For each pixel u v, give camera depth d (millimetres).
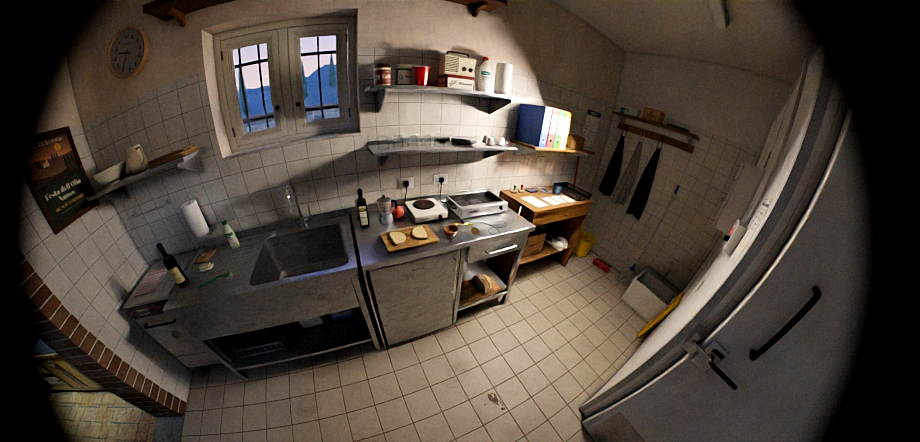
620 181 2207
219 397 981
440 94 1303
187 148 672
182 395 824
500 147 1435
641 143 1846
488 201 1611
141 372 555
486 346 1673
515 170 1942
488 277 1934
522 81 1456
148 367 627
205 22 451
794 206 206
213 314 800
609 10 948
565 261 2518
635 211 2107
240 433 842
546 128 1460
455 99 1362
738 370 344
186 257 970
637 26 996
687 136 1378
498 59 1289
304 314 1078
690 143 1363
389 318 1401
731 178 1084
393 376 1422
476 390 1369
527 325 1848
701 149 1288
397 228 1384
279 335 1354
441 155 1569
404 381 1399
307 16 769
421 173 1585
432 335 1740
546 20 1187
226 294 804
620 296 2134
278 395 1146
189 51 490
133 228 702
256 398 1079
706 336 509
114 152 445
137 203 670
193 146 725
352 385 1326
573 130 1959
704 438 394
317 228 1362
